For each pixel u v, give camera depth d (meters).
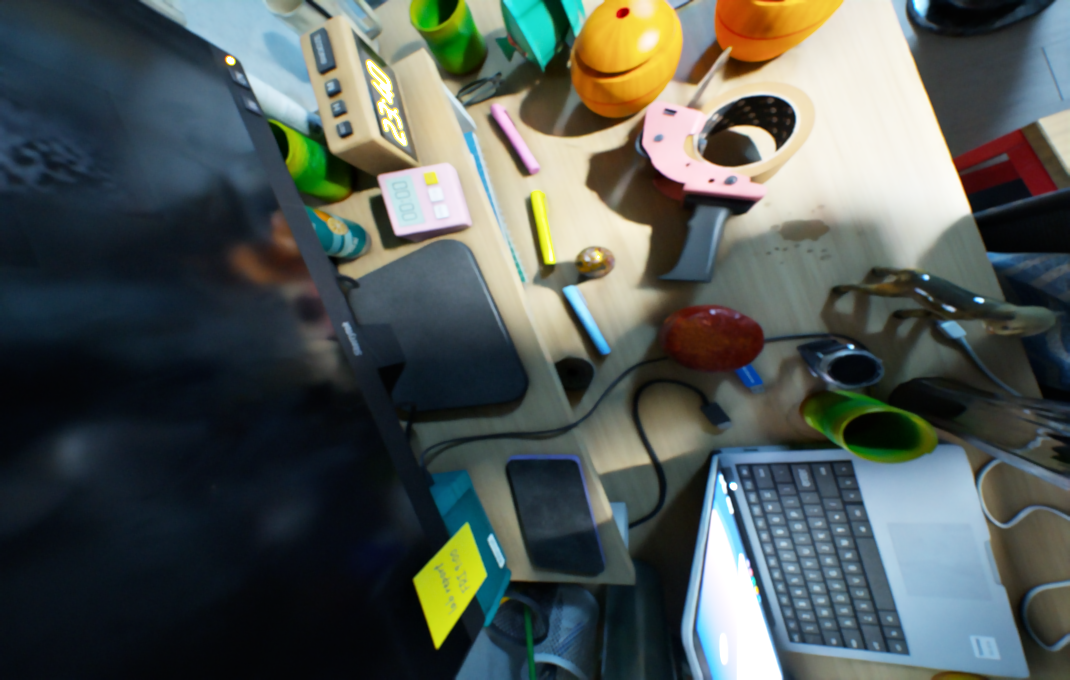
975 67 0.763
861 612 0.310
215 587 0.106
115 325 0.110
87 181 0.118
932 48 0.780
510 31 0.298
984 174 0.674
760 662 0.256
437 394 0.302
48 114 0.116
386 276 0.303
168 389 0.115
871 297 0.294
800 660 0.349
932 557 0.290
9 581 0.078
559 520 0.286
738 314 0.274
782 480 0.316
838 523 0.307
